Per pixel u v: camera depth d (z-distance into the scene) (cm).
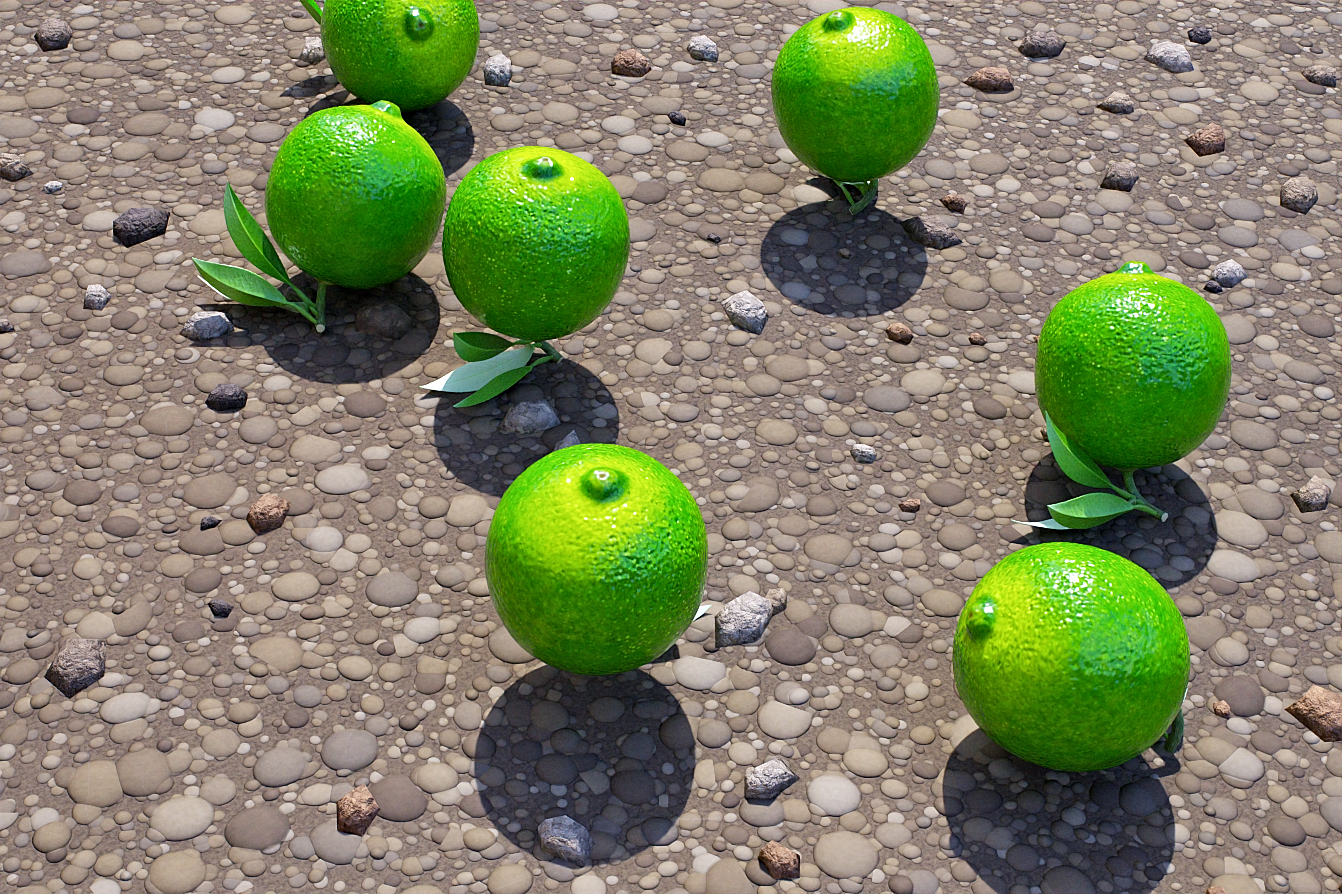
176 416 60.9
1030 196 72.3
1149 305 56.9
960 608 56.3
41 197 69.3
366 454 60.0
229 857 48.6
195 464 59.3
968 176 73.1
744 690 53.5
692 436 61.3
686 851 49.4
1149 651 48.3
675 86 77.0
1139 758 52.4
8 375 62.0
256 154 72.0
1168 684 48.6
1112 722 48.2
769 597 55.8
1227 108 77.7
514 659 54.0
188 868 48.3
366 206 62.0
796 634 55.2
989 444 61.7
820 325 65.9
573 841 48.8
